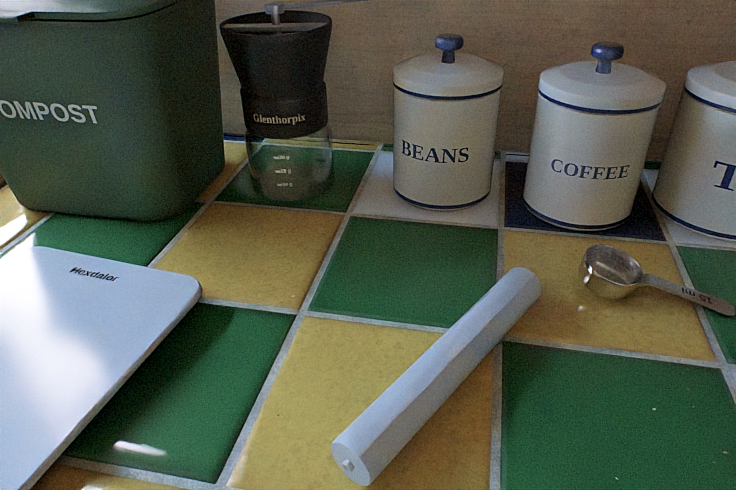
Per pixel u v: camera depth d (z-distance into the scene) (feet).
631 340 1.169
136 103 1.373
